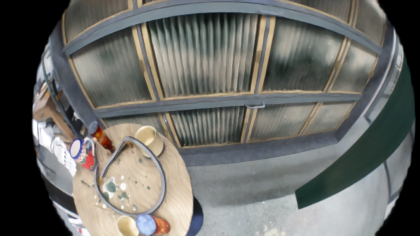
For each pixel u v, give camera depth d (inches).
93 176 15.88
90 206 12.65
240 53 27.24
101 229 10.89
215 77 30.98
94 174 15.09
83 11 12.12
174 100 32.30
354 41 23.61
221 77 31.22
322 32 23.00
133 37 20.82
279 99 35.20
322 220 35.67
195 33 22.39
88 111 29.34
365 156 4.25
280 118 42.46
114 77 26.07
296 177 47.11
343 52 25.57
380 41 20.53
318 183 7.75
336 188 5.98
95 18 14.81
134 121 36.62
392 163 42.49
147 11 18.21
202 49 25.38
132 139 15.93
